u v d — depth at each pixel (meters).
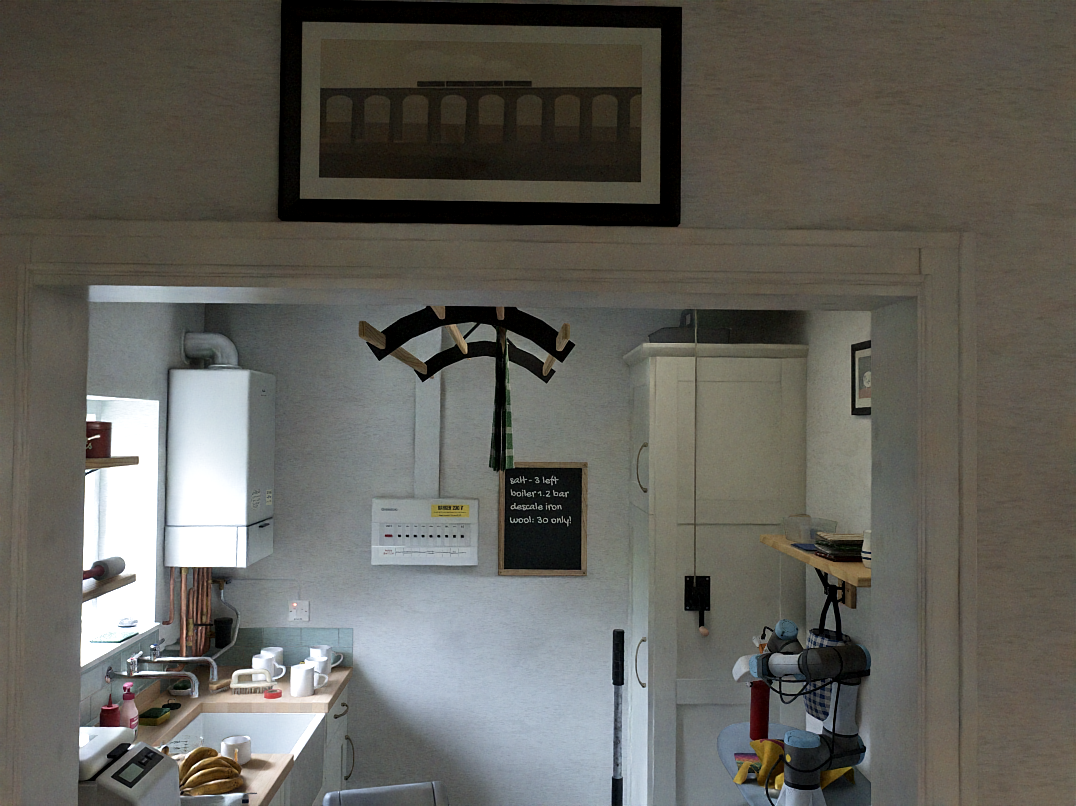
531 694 4.024
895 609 1.160
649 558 3.453
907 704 1.122
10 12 1.104
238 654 3.997
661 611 3.442
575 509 4.039
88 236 1.087
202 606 3.854
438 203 1.092
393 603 4.021
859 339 2.951
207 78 1.107
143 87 1.105
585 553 4.028
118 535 3.510
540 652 4.030
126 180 1.102
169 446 3.597
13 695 1.069
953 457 1.103
